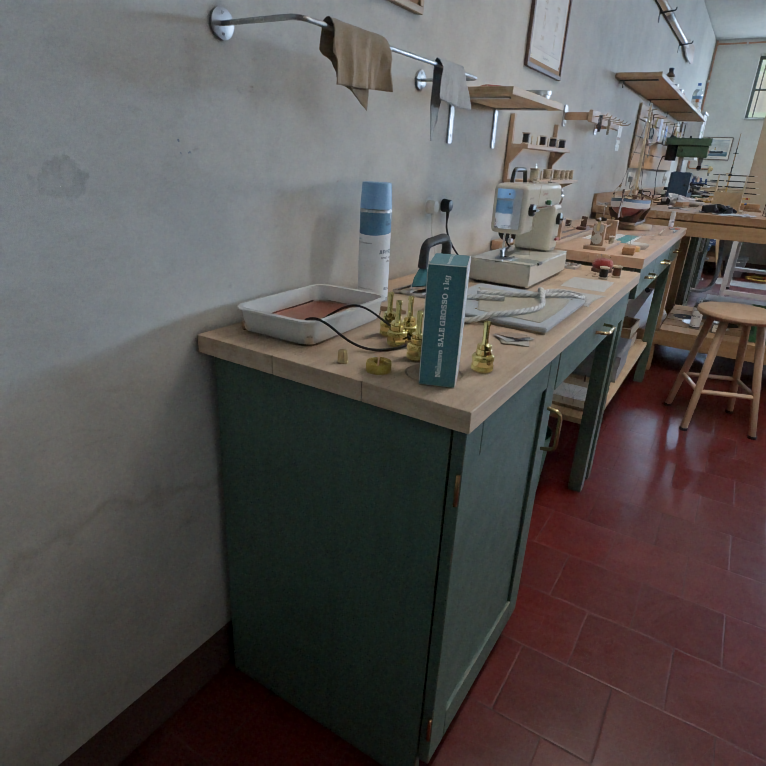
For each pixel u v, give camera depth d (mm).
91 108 708
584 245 1847
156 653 1039
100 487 852
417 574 855
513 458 1005
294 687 1125
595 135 2796
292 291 1065
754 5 4799
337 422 851
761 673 1282
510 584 1246
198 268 910
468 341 971
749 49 5985
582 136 2605
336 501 903
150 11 743
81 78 690
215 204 909
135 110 758
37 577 799
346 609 968
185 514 1017
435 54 1362
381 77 952
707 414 2646
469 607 992
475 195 1754
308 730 1101
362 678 1000
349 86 909
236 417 974
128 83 741
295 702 1139
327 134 1098
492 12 1560
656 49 3548
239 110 905
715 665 1296
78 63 683
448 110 1482
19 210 666
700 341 2534
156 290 853
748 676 1272
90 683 925
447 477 779
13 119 639
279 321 904
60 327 741
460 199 1670
